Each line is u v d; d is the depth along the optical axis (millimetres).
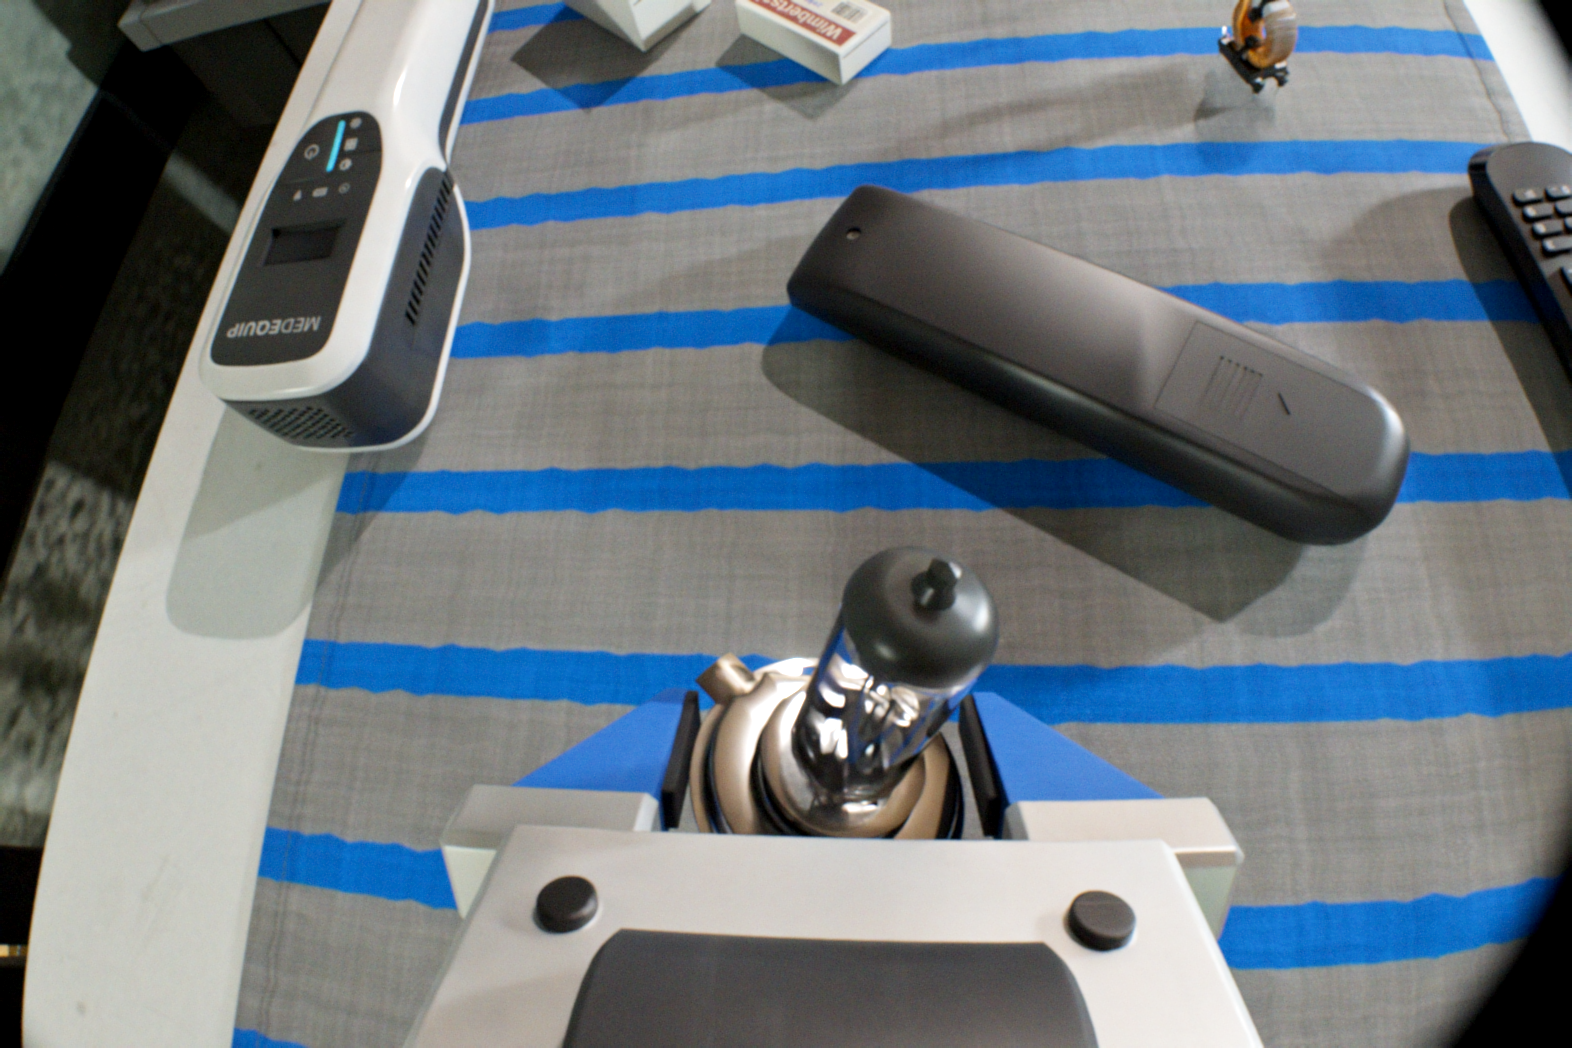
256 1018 217
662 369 277
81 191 506
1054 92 291
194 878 239
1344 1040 165
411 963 216
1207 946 67
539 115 340
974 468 241
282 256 259
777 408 262
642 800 105
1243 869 186
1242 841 189
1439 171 248
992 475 239
